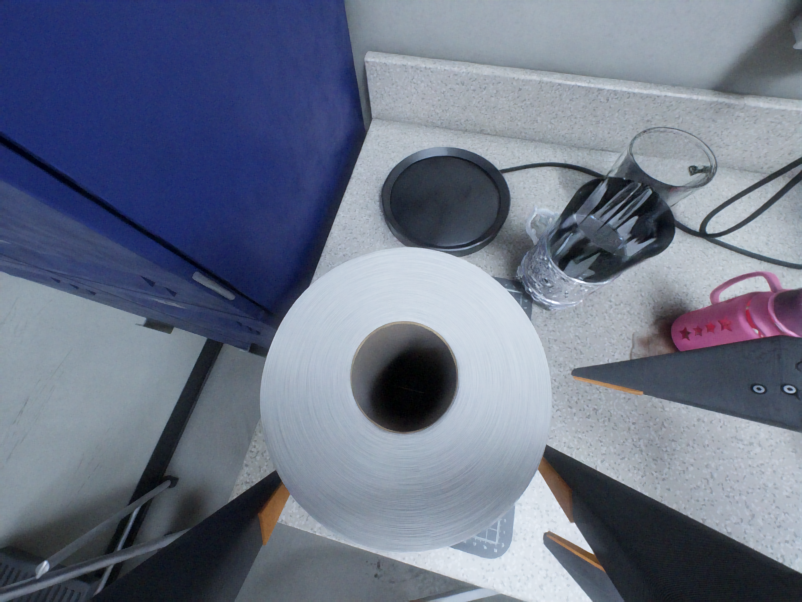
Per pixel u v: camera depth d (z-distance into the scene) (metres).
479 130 0.456
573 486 0.088
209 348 1.219
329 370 0.108
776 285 0.259
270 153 0.275
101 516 0.914
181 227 0.199
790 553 0.265
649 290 0.359
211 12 0.188
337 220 0.412
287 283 0.358
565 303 0.330
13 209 0.153
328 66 0.346
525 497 0.287
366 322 0.115
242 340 0.709
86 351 0.776
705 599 0.054
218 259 0.239
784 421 0.107
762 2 0.284
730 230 0.346
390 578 0.980
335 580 0.983
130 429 0.948
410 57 0.395
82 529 0.865
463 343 0.110
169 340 1.024
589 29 0.332
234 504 0.096
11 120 0.116
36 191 0.129
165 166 0.180
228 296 0.260
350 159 0.476
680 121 0.378
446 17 0.352
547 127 0.427
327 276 0.123
